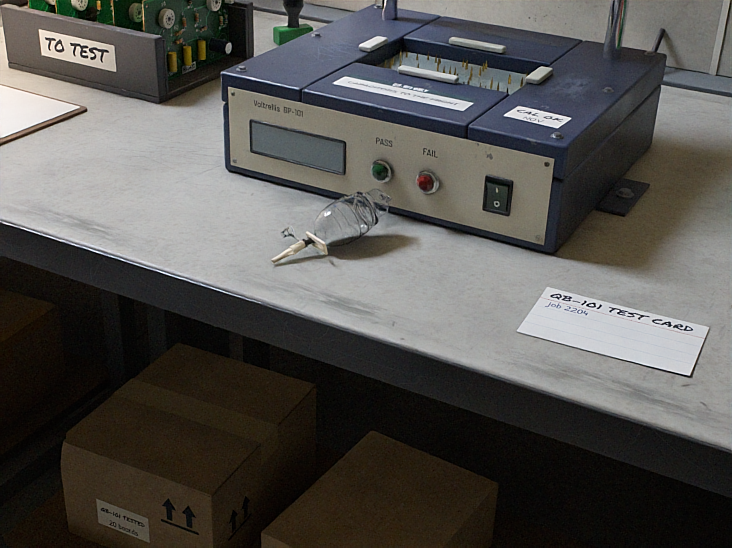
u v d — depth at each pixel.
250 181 1.038
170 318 1.869
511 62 1.083
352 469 1.593
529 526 1.675
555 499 2.023
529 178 0.898
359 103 0.950
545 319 0.825
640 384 0.753
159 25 1.222
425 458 1.622
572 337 0.803
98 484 1.554
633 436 0.721
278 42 1.418
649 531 1.955
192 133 1.142
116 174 1.042
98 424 1.588
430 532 1.482
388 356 0.796
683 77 1.343
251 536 1.607
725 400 0.740
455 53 1.109
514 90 1.080
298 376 2.355
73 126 1.149
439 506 1.529
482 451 2.143
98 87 1.249
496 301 0.849
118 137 1.126
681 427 0.711
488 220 0.934
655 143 1.157
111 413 1.612
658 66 1.080
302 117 0.985
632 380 0.757
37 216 0.957
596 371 0.766
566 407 0.738
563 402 0.737
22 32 1.272
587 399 0.736
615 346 0.794
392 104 0.945
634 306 0.849
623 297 0.861
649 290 0.872
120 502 1.550
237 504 1.538
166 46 1.243
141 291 0.897
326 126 0.976
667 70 1.366
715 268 0.909
